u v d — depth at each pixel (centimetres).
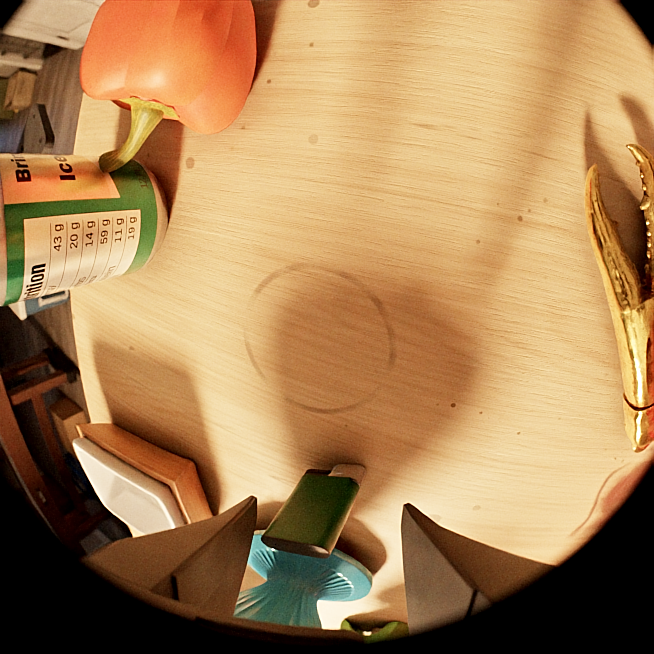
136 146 13.4
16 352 248.9
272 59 14.8
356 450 16.1
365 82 13.5
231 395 18.3
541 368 12.4
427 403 14.4
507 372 13.0
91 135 20.2
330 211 14.8
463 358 13.6
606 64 9.4
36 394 149.9
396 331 14.5
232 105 13.5
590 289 11.3
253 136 15.6
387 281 14.4
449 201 13.1
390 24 12.7
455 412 14.0
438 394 14.2
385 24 12.7
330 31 13.6
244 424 18.4
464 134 12.5
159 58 9.8
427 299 13.9
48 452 277.6
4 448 134.9
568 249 11.5
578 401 11.8
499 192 12.3
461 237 13.1
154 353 20.2
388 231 14.1
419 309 14.1
